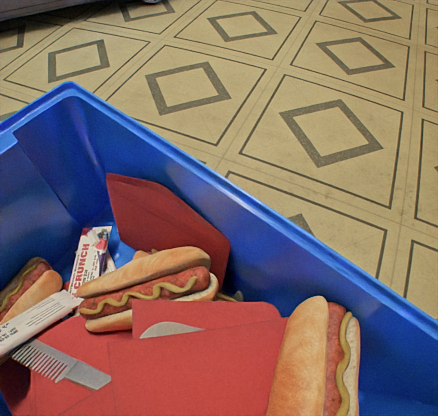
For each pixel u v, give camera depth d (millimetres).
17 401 299
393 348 212
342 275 197
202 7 806
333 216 443
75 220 390
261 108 568
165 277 275
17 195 295
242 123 545
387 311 188
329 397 172
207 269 273
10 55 695
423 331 176
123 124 271
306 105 574
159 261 275
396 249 414
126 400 160
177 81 614
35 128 289
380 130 542
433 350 181
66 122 315
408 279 390
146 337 193
